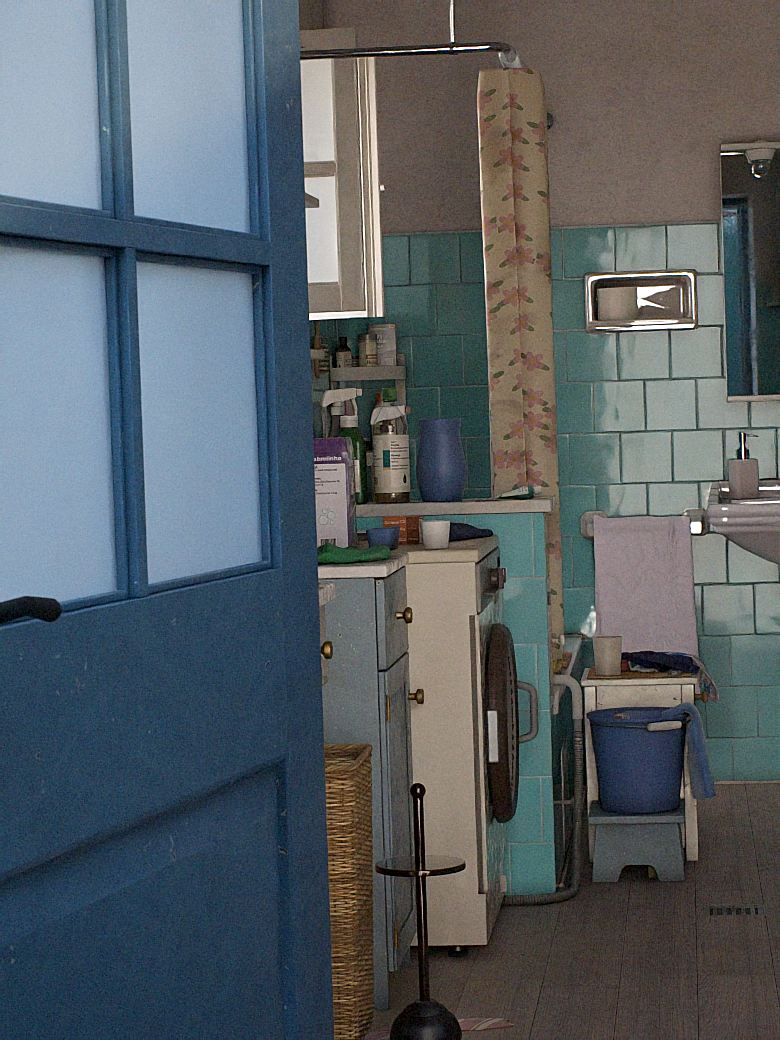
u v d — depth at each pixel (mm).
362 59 6878
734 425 7888
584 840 7006
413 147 7958
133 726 2227
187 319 2418
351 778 4748
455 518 6160
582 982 5309
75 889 2118
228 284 2525
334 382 7914
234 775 2463
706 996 5149
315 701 2696
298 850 2635
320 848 2703
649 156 7885
